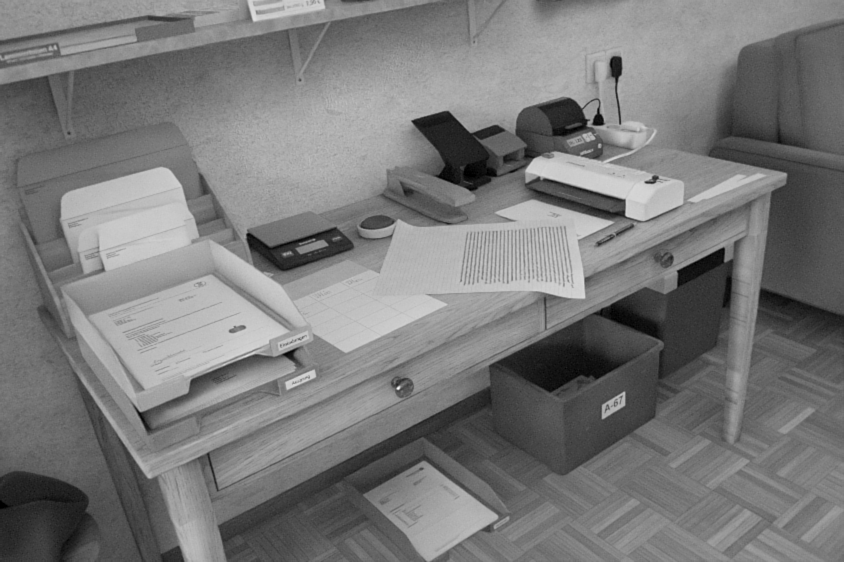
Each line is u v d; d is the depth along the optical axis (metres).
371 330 1.256
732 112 2.684
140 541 1.679
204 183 1.564
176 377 1.001
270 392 1.113
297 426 1.167
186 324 1.172
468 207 1.728
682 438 2.092
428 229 1.630
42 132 1.406
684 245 1.638
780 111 2.399
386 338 1.229
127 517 1.661
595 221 1.575
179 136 1.522
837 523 1.755
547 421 1.974
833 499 1.825
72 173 1.417
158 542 1.812
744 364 1.940
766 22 2.652
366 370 1.165
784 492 1.865
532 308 1.406
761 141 2.425
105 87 1.448
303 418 1.170
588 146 1.929
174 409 1.083
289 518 1.958
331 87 1.733
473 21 1.903
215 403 1.097
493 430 2.209
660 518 1.832
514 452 2.111
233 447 1.110
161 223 1.418
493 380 2.114
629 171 1.639
